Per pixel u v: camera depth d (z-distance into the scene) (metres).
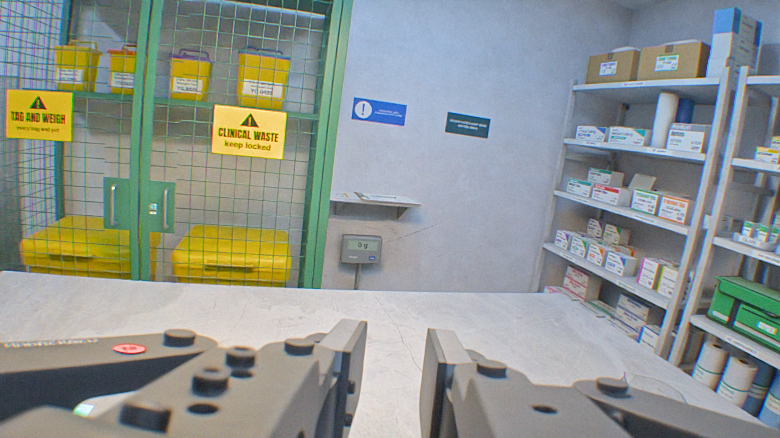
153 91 1.278
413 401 0.820
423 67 2.277
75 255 1.330
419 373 0.927
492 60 2.369
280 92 1.793
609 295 2.659
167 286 1.169
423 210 2.478
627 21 2.543
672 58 1.809
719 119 1.511
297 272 2.366
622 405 0.054
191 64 1.662
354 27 2.131
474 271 2.669
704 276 1.563
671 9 2.236
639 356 1.122
